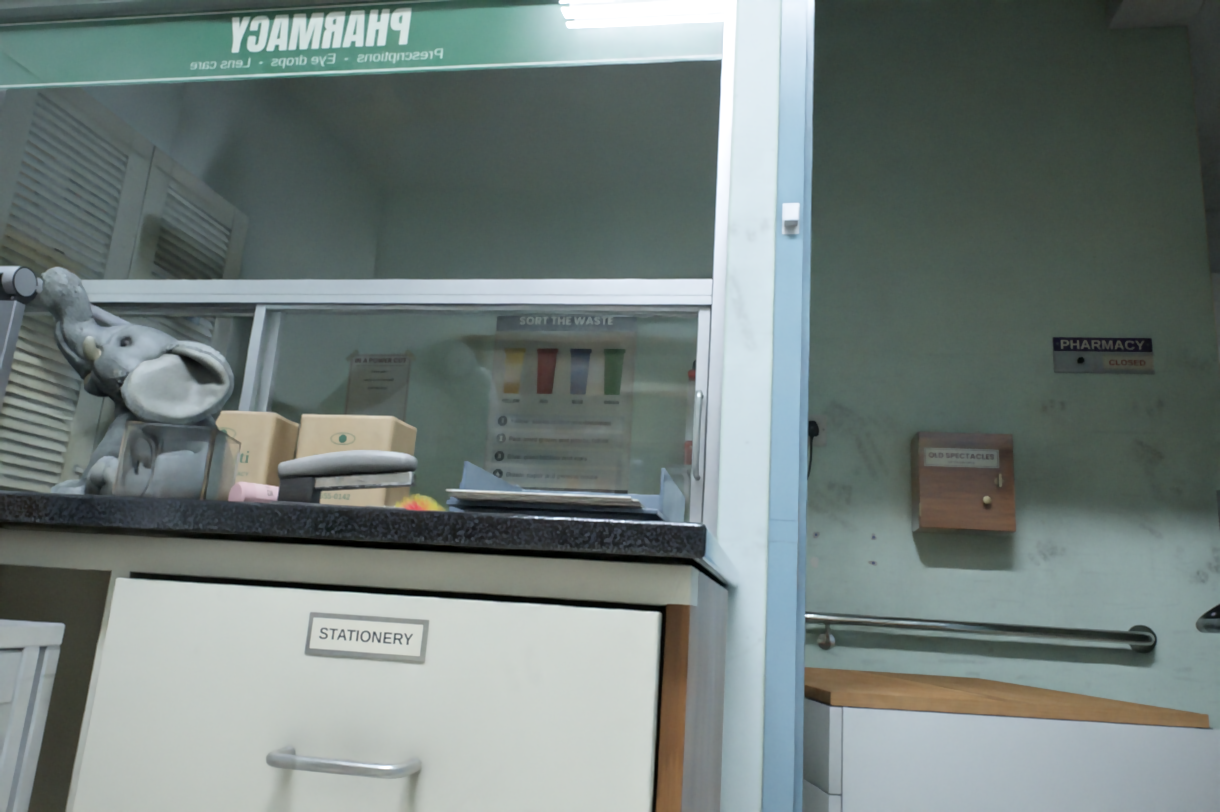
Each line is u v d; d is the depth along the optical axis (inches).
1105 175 105.05
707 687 33.08
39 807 48.98
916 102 111.07
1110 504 96.39
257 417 47.45
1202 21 125.89
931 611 96.72
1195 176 103.33
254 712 26.22
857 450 102.08
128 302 59.58
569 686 24.95
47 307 38.73
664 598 25.85
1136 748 55.28
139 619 27.50
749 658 46.08
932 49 112.43
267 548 28.19
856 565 99.10
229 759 26.00
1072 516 96.72
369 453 30.00
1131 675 92.16
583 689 24.87
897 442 101.57
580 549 25.23
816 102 113.25
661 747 24.89
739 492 48.19
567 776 24.39
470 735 25.06
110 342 38.89
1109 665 92.71
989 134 108.55
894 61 112.87
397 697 25.65
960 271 105.10
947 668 95.12
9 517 28.38
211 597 27.29
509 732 24.91
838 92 113.09
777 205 51.67
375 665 25.97
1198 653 91.65
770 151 52.66
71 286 38.98
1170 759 55.32
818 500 101.45
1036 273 103.61
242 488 30.71
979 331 103.07
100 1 66.13
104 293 59.94
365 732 25.56
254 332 57.73
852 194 109.54
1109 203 104.19
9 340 42.63
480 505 27.40
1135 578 94.27
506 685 25.23
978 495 93.53
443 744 25.12
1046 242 104.28
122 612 27.64
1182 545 94.30
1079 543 95.96
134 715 26.79
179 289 59.05
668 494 29.05
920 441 95.80
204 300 58.54
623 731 24.43
